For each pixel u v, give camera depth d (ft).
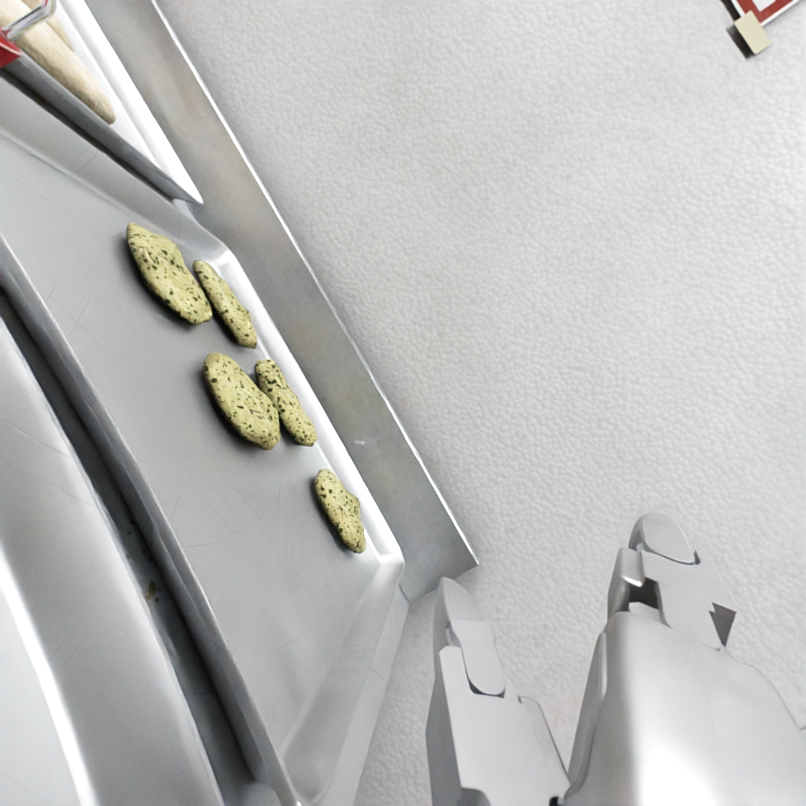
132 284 1.152
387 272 1.910
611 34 1.849
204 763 0.552
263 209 1.901
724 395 1.725
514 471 1.800
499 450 1.812
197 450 0.995
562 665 1.743
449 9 1.934
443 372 1.857
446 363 1.858
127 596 0.573
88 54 1.904
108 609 0.563
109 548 0.583
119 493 0.750
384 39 1.963
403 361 1.881
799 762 0.278
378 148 1.943
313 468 1.559
